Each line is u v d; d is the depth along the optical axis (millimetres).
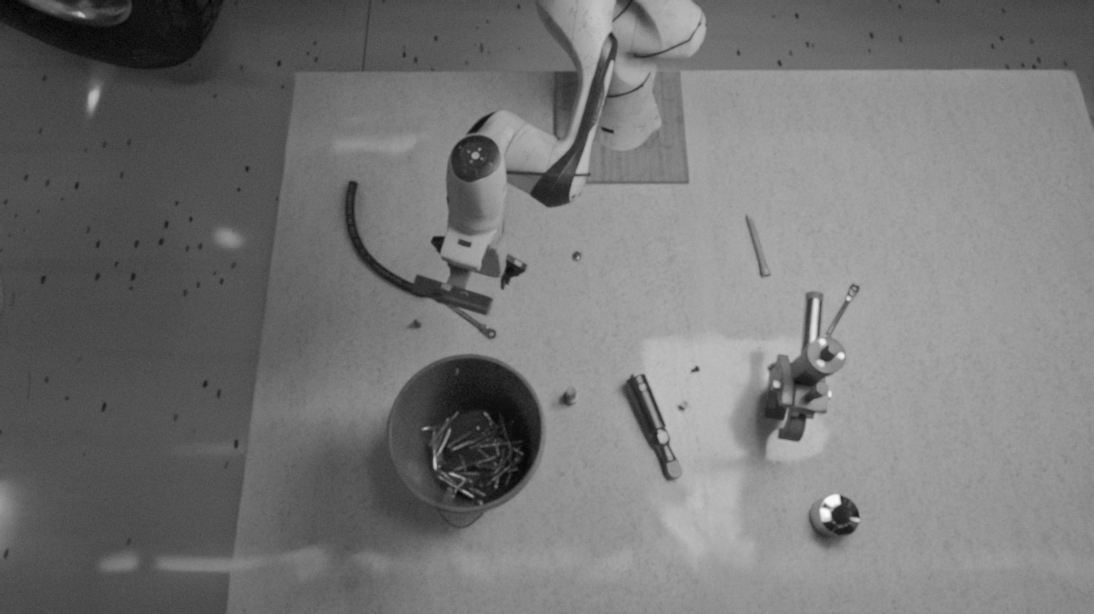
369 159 1667
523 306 1549
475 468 1429
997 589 1362
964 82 1746
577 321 1538
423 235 1604
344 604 1350
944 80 1747
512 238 1602
